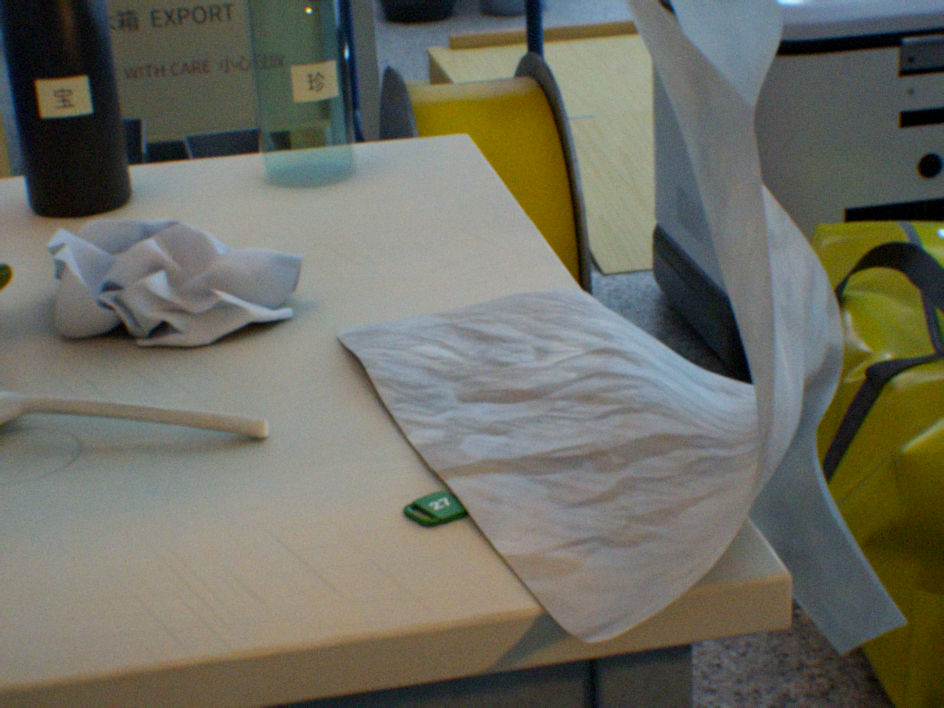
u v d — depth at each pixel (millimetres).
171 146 4259
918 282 1996
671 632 654
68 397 810
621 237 3342
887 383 1925
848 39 2436
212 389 853
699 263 2779
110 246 995
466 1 5868
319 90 1150
